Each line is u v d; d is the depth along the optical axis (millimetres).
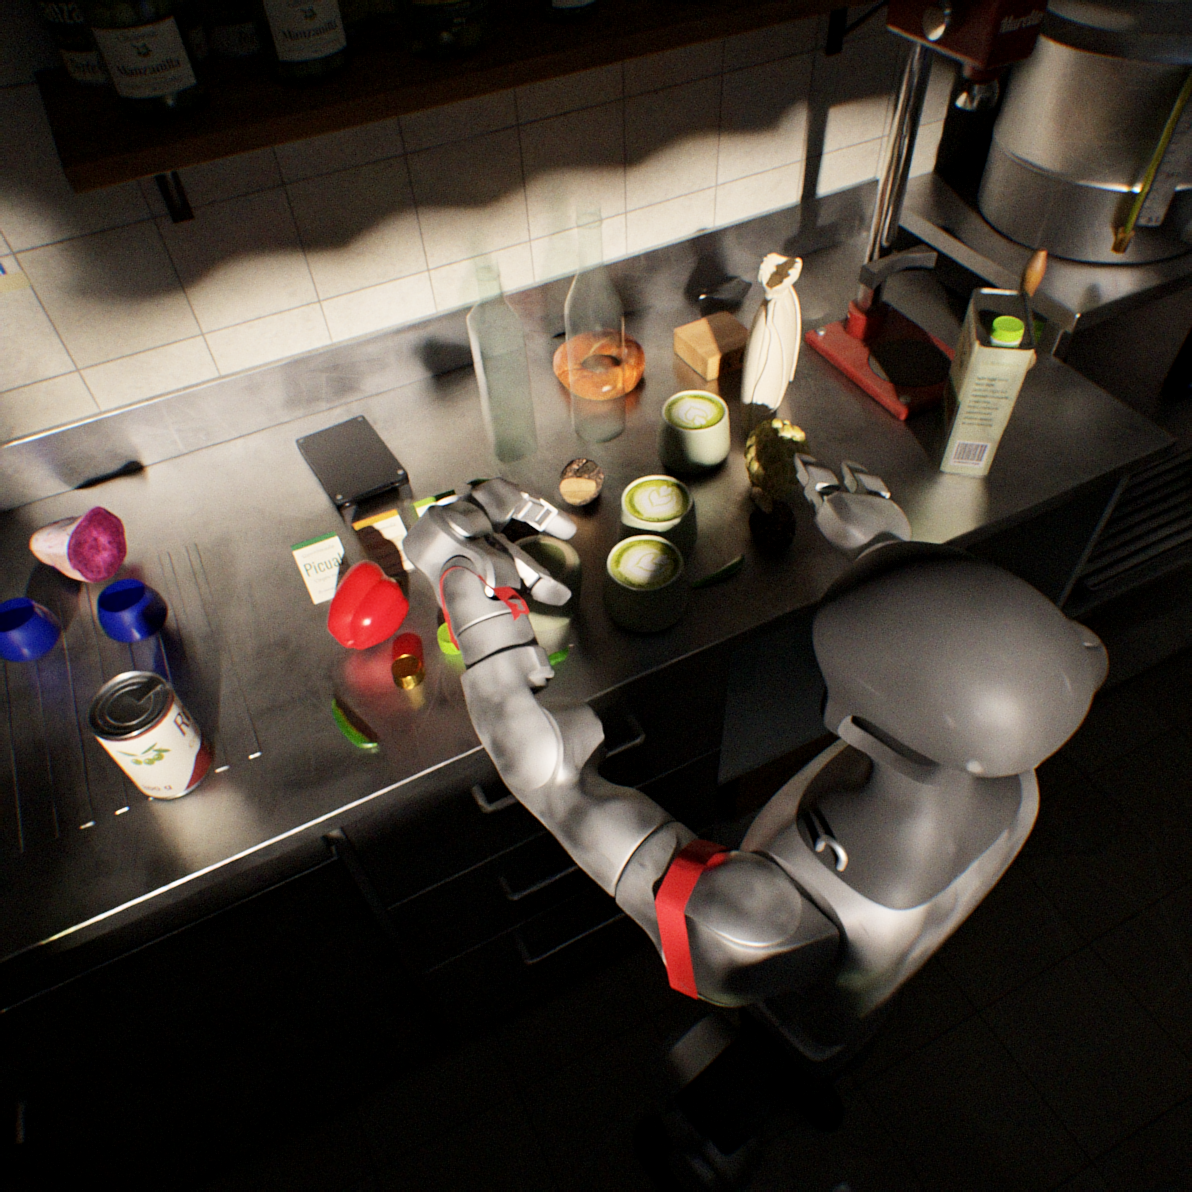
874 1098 1498
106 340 1105
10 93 910
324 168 1088
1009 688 443
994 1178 1418
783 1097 894
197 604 1057
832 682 503
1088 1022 1558
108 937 870
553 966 1446
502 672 657
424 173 1145
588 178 1250
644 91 1204
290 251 1134
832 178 1440
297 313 1190
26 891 835
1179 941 1638
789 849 589
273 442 1246
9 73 900
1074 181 1244
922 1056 1535
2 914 822
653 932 586
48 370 1098
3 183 955
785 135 1348
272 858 906
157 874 841
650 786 1181
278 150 1052
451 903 1142
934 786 545
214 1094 1197
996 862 606
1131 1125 1457
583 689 953
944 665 451
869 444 1187
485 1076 1546
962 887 585
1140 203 1208
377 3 937
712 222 1391
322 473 1174
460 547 696
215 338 1164
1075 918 1673
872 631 475
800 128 1352
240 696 965
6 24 878
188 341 1151
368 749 917
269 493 1178
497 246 1255
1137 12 1096
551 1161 1460
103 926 827
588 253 1328
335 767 905
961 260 1379
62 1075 995
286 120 807
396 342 1268
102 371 1128
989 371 1026
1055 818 1803
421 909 1116
